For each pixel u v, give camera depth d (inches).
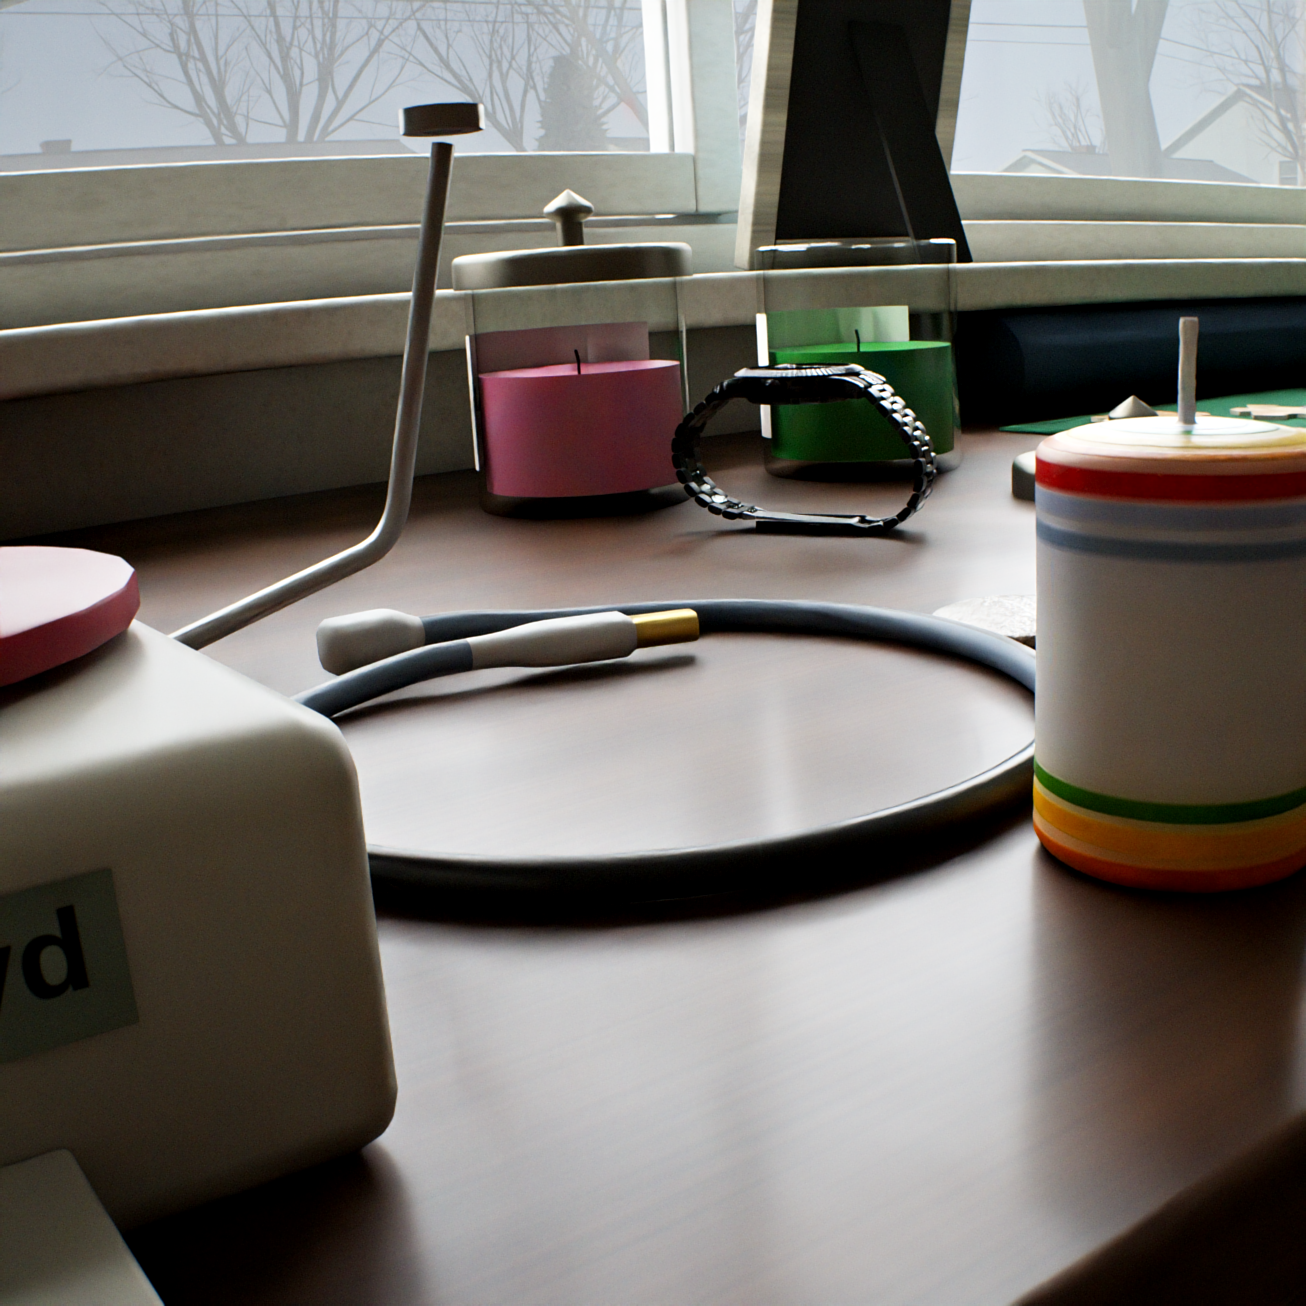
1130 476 6.94
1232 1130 5.33
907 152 31.07
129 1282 3.98
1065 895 7.53
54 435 22.95
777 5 29.70
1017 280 29.96
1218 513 6.82
